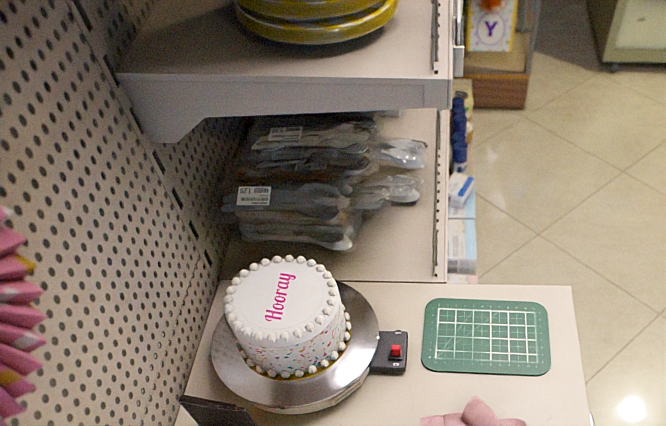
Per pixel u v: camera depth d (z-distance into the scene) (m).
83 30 0.472
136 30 0.554
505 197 2.200
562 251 2.039
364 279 0.767
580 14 3.019
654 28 2.526
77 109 0.467
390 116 0.976
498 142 2.393
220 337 0.658
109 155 0.513
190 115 0.556
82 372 0.480
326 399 0.619
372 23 0.529
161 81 0.526
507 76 2.386
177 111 0.552
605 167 2.306
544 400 0.664
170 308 0.633
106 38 0.505
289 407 0.613
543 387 0.674
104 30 0.502
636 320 1.866
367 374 0.673
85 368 0.484
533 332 0.714
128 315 0.549
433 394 0.667
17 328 0.335
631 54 2.612
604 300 1.913
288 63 0.528
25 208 0.411
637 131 2.444
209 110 0.551
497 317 0.727
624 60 2.637
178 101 0.543
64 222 0.454
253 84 0.527
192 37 0.553
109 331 0.518
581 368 0.689
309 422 0.645
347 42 0.550
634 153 2.359
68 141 0.457
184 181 0.661
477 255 2.025
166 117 0.558
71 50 0.459
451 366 0.685
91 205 0.488
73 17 0.460
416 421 0.647
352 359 0.643
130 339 0.555
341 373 0.632
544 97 2.583
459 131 1.878
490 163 2.315
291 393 0.617
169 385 0.634
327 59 0.533
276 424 0.643
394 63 0.530
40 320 0.351
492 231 2.094
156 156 0.608
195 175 0.690
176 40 0.550
